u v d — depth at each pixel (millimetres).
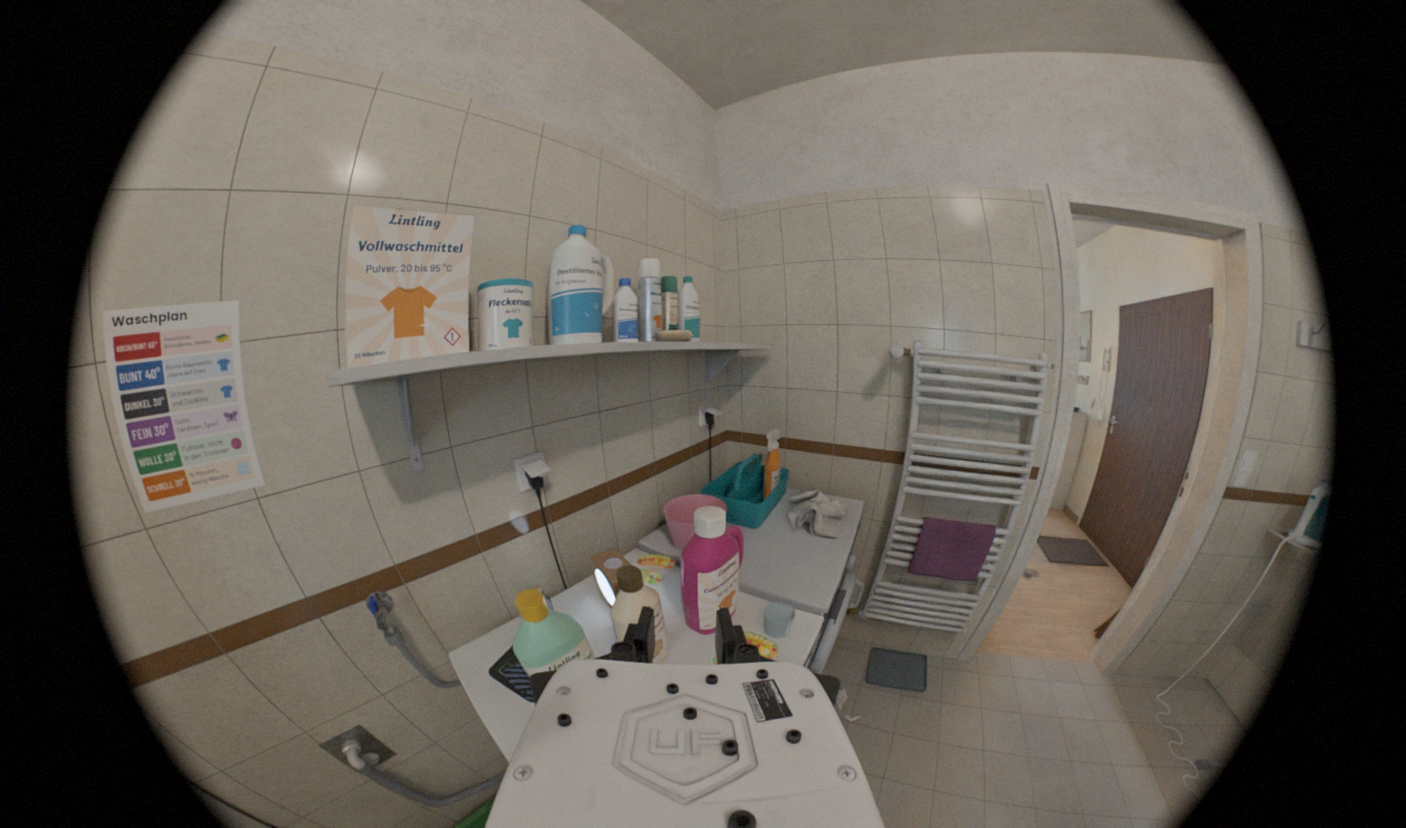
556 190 572
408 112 233
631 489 923
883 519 1041
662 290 806
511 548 591
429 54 200
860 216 876
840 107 761
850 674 964
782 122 913
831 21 446
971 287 714
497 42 287
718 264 1202
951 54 411
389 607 324
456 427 484
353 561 285
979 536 730
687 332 717
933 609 925
